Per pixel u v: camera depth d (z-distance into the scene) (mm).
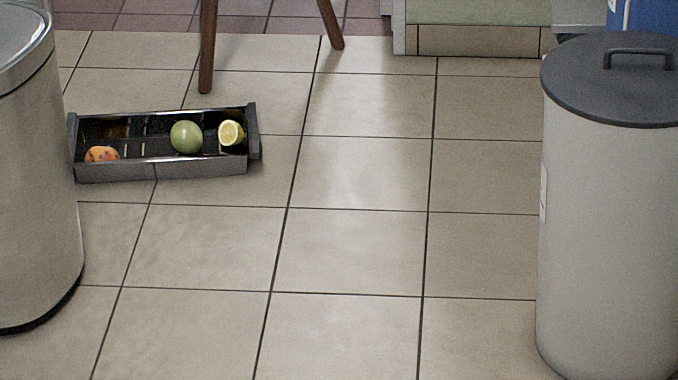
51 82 2830
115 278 3110
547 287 2758
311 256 3157
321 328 2958
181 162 3389
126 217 3293
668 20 2723
